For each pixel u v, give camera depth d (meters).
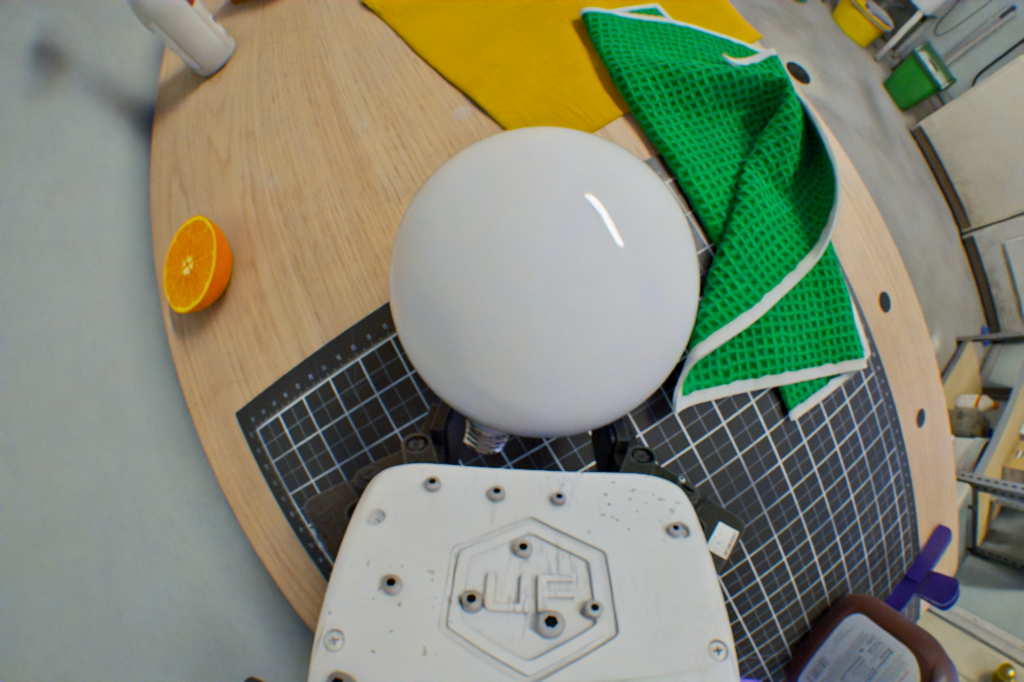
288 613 0.199
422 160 0.218
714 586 0.072
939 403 0.221
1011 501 0.458
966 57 0.776
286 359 0.208
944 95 1.123
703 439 0.210
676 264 0.101
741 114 0.214
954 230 1.197
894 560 0.209
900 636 0.121
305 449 0.203
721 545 0.103
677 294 0.103
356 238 0.214
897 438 0.215
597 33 0.217
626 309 0.093
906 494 0.213
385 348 0.208
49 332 0.086
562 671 0.052
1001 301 1.009
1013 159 0.627
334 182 0.216
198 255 0.179
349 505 0.106
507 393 0.102
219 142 0.215
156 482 0.150
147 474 0.145
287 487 0.201
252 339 0.208
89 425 0.107
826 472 0.212
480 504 0.090
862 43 1.227
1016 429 0.578
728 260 0.203
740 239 0.202
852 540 0.209
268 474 0.200
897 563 0.209
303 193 0.215
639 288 0.094
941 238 1.186
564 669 0.053
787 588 0.206
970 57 0.749
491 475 0.101
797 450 0.212
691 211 0.218
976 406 0.892
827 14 1.257
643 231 0.094
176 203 0.211
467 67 0.221
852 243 0.225
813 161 0.218
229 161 0.215
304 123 0.218
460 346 0.097
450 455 0.142
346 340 0.208
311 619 0.197
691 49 0.223
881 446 0.214
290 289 0.211
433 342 0.102
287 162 0.216
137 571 0.097
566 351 0.094
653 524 0.088
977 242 1.067
